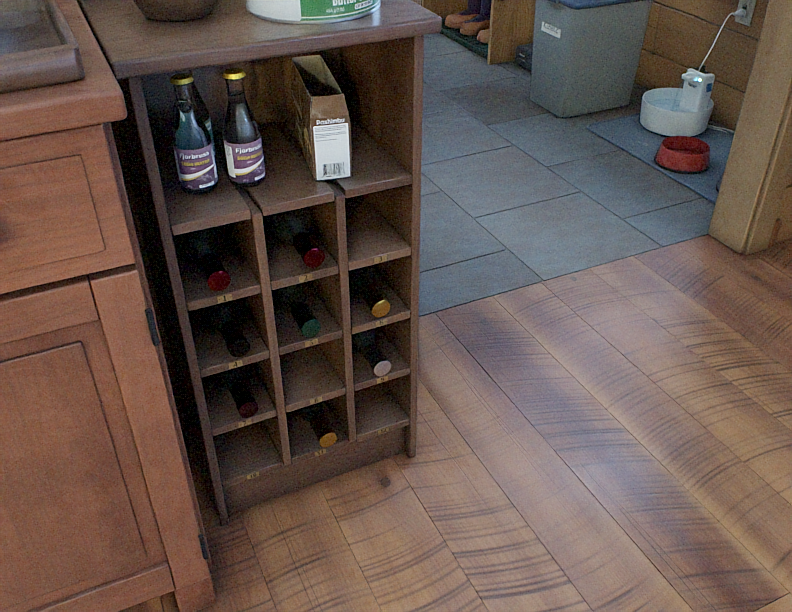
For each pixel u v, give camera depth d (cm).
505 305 196.5
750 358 179.2
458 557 135.3
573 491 147.3
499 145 276.1
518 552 136.2
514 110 302.5
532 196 244.5
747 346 182.8
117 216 82.3
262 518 142.3
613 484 148.7
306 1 99.0
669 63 307.1
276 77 129.9
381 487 148.0
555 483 148.9
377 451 151.5
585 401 167.5
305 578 132.0
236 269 119.7
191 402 130.7
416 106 111.2
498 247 219.5
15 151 74.4
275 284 117.4
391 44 112.6
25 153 74.9
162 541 112.3
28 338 86.3
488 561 134.7
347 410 138.9
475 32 375.6
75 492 100.0
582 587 130.6
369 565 134.1
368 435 145.1
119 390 95.2
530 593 129.7
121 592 113.1
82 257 83.1
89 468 99.0
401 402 149.6
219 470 137.3
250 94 129.6
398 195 124.5
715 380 173.0
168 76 122.3
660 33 307.2
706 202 240.5
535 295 200.1
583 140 279.0
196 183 110.9
